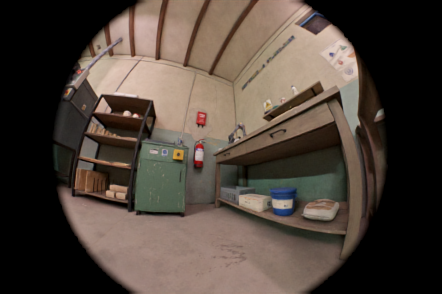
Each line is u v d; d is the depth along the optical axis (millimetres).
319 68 665
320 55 597
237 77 2555
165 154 1001
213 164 1793
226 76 2566
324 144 579
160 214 876
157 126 1502
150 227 572
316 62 677
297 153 865
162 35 1258
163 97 1665
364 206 242
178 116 1720
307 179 820
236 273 253
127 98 990
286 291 102
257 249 415
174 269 247
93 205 489
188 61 2054
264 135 728
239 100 2316
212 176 1724
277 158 1106
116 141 914
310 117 416
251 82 1928
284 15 752
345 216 250
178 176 1006
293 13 632
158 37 1223
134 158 892
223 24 1191
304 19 568
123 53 1307
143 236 432
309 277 117
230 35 1376
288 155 951
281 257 303
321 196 644
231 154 1138
